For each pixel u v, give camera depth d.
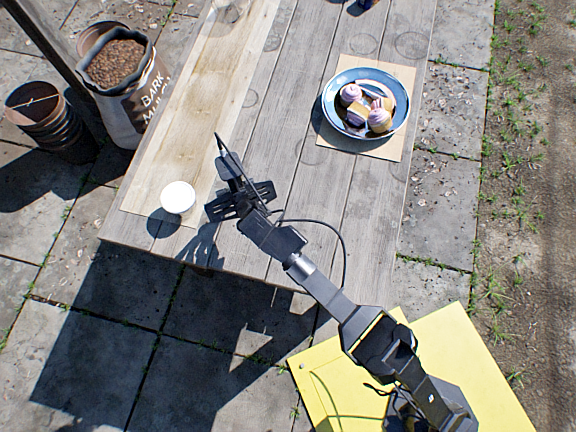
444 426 0.701
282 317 1.635
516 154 1.913
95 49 1.592
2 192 1.873
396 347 0.592
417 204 1.817
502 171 1.882
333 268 0.918
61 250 1.756
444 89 2.062
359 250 0.934
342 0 1.244
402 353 0.596
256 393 1.528
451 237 1.754
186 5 2.318
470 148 1.925
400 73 1.126
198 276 1.705
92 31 1.948
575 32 2.207
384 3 1.236
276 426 1.484
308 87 1.117
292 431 1.480
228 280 1.697
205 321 1.634
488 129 1.969
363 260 0.924
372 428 0.864
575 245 1.733
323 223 0.630
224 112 1.086
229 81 1.126
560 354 1.569
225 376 1.552
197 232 0.957
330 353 1.567
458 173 1.874
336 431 0.863
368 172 1.012
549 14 2.193
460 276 1.689
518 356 1.567
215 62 1.153
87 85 1.531
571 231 1.758
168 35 2.231
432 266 1.707
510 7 2.275
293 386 1.535
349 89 1.037
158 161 1.030
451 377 0.900
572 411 1.489
